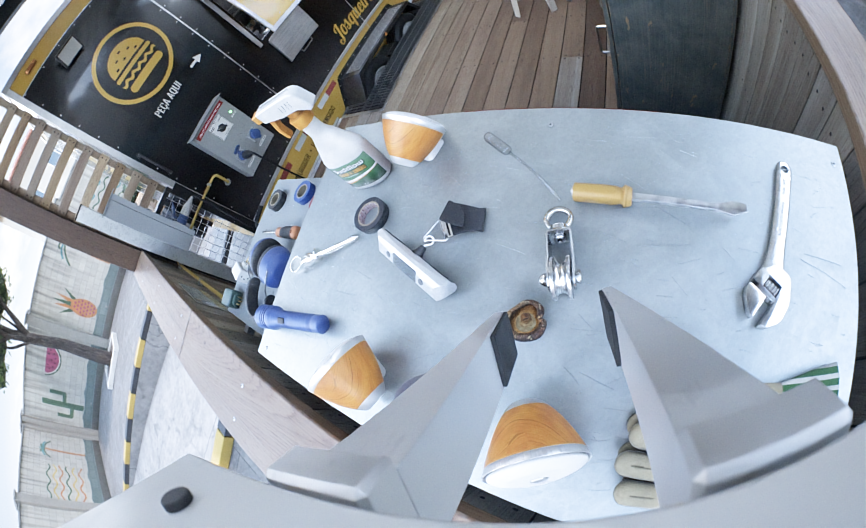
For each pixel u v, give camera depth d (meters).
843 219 0.167
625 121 0.356
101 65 1.011
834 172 0.179
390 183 0.529
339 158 0.476
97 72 1.007
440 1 2.592
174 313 0.848
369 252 0.501
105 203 1.285
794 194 0.214
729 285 0.244
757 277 0.219
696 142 0.298
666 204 0.293
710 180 0.280
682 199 0.281
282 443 0.445
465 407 0.086
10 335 2.840
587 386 0.294
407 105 2.181
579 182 0.367
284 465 0.052
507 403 0.329
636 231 0.315
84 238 1.180
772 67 0.398
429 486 0.059
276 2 1.661
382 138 0.582
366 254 0.503
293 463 0.053
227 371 0.581
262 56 1.884
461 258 0.417
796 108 0.330
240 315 0.790
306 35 2.092
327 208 0.595
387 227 0.499
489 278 0.389
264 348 0.566
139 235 1.293
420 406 0.076
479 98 1.855
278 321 0.509
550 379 0.315
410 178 0.509
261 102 1.991
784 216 0.213
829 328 0.161
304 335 0.518
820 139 0.263
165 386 3.869
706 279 0.260
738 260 0.244
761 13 0.362
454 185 0.460
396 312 0.440
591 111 0.385
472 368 0.098
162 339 4.164
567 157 0.385
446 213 0.431
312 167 2.485
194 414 3.202
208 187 1.791
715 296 0.250
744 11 0.457
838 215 0.172
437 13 2.514
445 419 0.074
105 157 1.226
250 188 2.085
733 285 0.242
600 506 0.241
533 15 1.892
